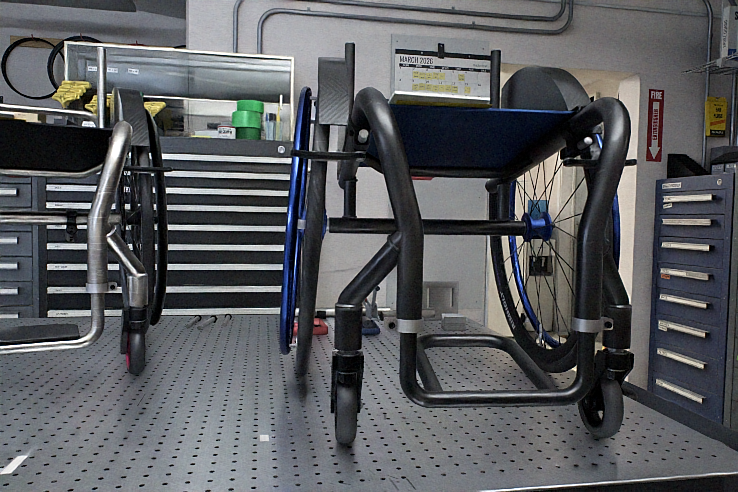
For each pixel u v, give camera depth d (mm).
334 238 3087
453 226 1164
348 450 767
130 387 1028
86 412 895
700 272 3036
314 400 973
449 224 1164
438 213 3176
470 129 939
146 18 5404
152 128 1294
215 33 2920
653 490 704
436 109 847
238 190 2450
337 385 765
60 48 5140
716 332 2926
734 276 2815
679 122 3438
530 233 1172
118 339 1417
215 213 2465
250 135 2618
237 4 2909
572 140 856
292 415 898
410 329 683
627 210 3482
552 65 3268
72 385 1034
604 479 694
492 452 769
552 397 715
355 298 729
